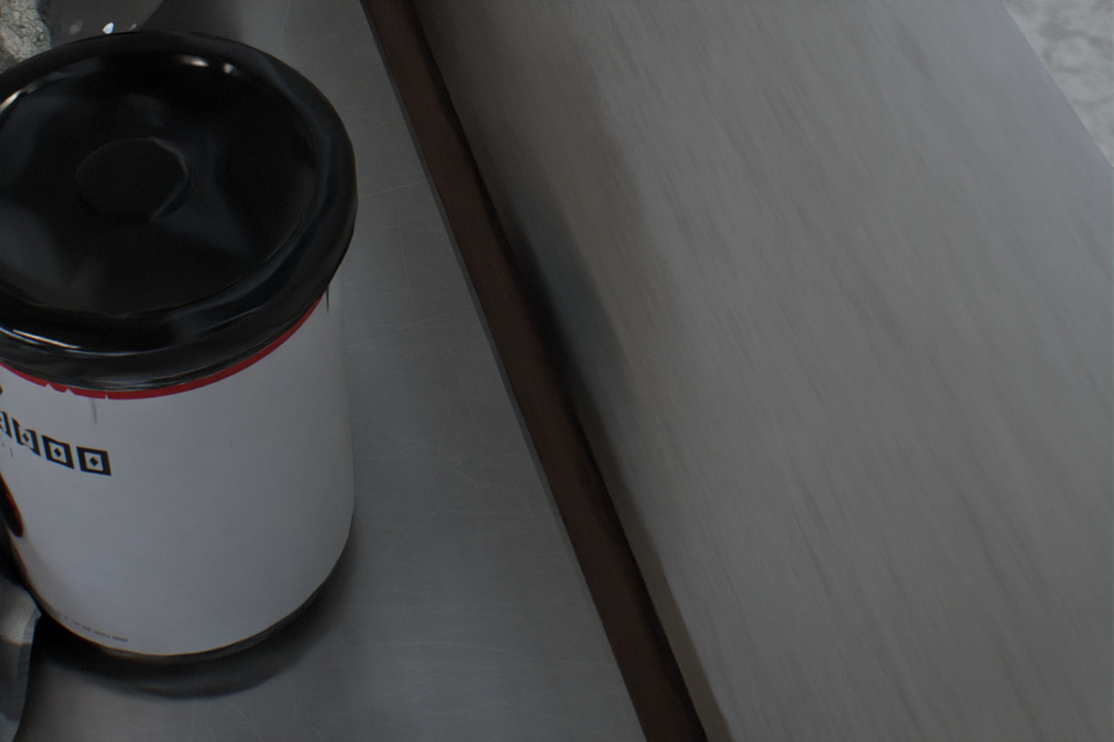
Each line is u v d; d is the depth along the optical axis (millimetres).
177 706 494
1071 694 319
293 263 430
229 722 491
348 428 499
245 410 444
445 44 666
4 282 425
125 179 445
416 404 554
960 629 356
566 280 574
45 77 464
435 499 534
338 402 480
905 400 360
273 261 430
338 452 489
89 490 452
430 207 601
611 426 557
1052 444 309
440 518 531
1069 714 321
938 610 364
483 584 518
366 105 628
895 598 382
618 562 579
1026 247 305
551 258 585
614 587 589
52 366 418
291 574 491
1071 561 311
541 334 616
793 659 447
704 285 456
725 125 422
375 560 522
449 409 554
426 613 512
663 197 472
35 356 417
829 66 363
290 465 467
